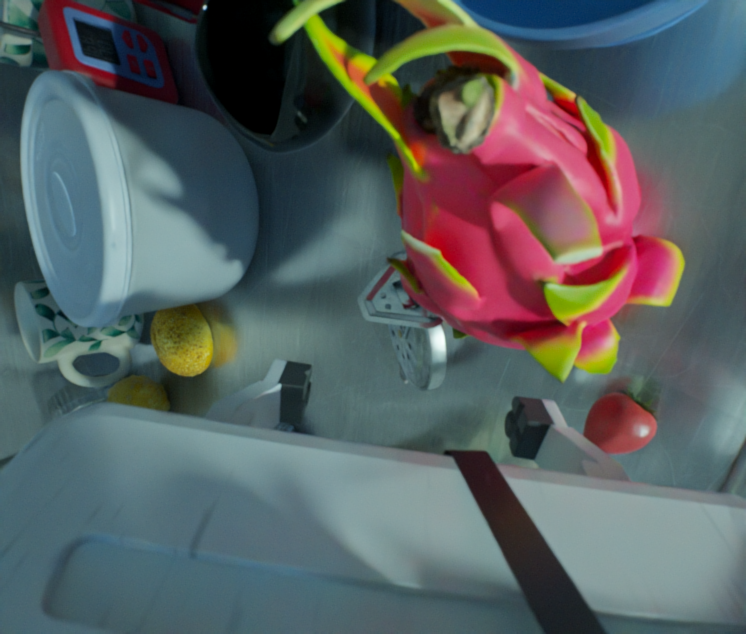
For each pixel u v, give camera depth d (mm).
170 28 329
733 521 102
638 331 169
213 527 84
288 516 89
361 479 100
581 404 188
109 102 219
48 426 101
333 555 82
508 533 85
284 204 284
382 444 270
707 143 144
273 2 233
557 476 110
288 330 307
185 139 243
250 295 328
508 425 160
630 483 111
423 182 109
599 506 102
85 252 241
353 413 281
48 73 218
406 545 86
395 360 250
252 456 102
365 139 234
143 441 101
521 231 103
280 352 318
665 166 153
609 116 161
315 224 270
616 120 160
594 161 111
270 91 239
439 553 86
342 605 77
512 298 121
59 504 83
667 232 156
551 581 74
